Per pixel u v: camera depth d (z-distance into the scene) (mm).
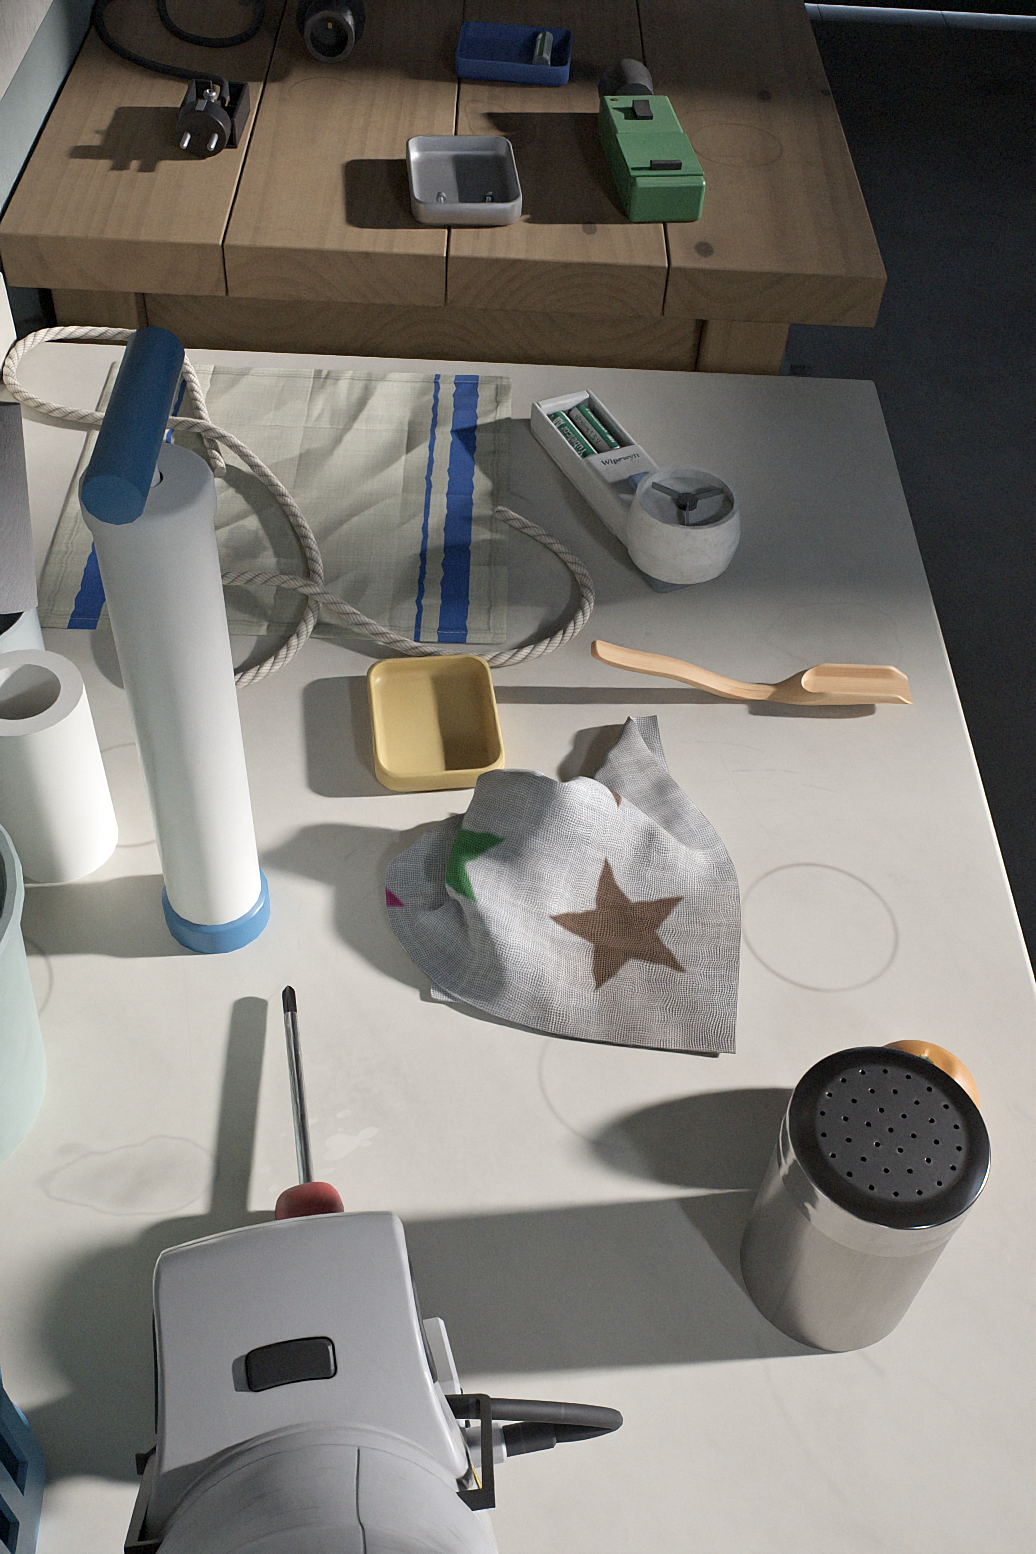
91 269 1009
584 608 836
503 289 1020
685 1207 611
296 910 699
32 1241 587
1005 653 2104
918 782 773
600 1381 562
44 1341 561
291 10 1248
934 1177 503
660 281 1015
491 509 901
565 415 941
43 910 691
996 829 1886
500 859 693
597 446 927
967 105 3273
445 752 766
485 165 1081
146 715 572
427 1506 340
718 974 685
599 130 1114
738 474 940
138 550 509
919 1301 589
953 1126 517
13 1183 602
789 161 1115
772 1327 579
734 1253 599
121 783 745
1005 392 2538
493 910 677
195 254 1001
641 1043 659
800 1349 574
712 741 785
